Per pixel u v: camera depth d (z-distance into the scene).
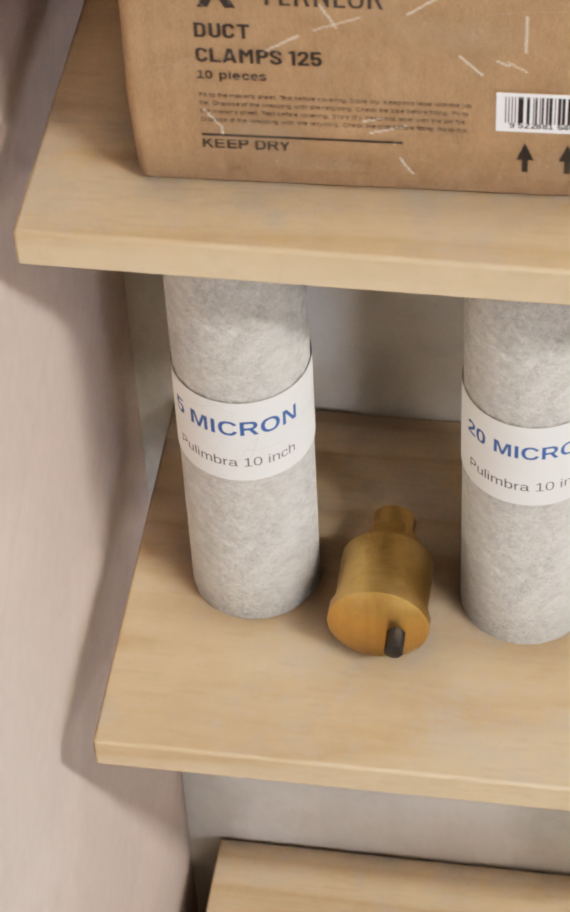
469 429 1.171
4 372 1.086
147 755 1.231
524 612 1.238
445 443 1.343
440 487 1.323
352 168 0.989
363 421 1.355
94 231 0.990
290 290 1.128
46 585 1.199
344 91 0.961
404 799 1.611
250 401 1.161
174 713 1.238
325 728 1.228
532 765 1.209
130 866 1.475
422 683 1.243
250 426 1.172
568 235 0.977
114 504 1.342
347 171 0.991
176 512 1.320
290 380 1.164
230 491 1.207
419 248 0.976
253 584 1.254
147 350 1.353
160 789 1.553
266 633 1.267
